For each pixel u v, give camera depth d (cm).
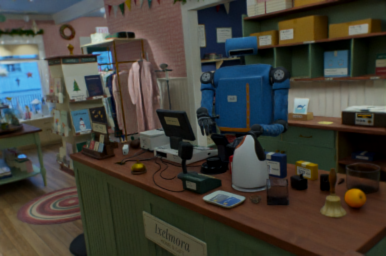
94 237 238.1
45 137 727.0
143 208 172.9
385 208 119.5
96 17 813.7
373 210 118.7
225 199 136.0
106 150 218.1
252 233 114.2
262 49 345.3
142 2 485.1
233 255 126.9
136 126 525.2
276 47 306.0
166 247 160.7
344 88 290.4
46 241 311.5
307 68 311.8
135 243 189.5
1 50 698.5
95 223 230.9
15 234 331.0
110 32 576.5
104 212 213.6
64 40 772.8
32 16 722.9
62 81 257.1
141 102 473.0
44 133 724.8
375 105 274.3
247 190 143.3
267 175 144.8
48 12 706.9
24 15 711.9
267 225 114.0
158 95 450.1
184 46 434.7
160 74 490.6
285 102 214.5
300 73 318.1
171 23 448.9
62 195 423.6
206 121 181.5
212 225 132.0
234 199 135.4
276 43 313.9
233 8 591.4
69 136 269.7
